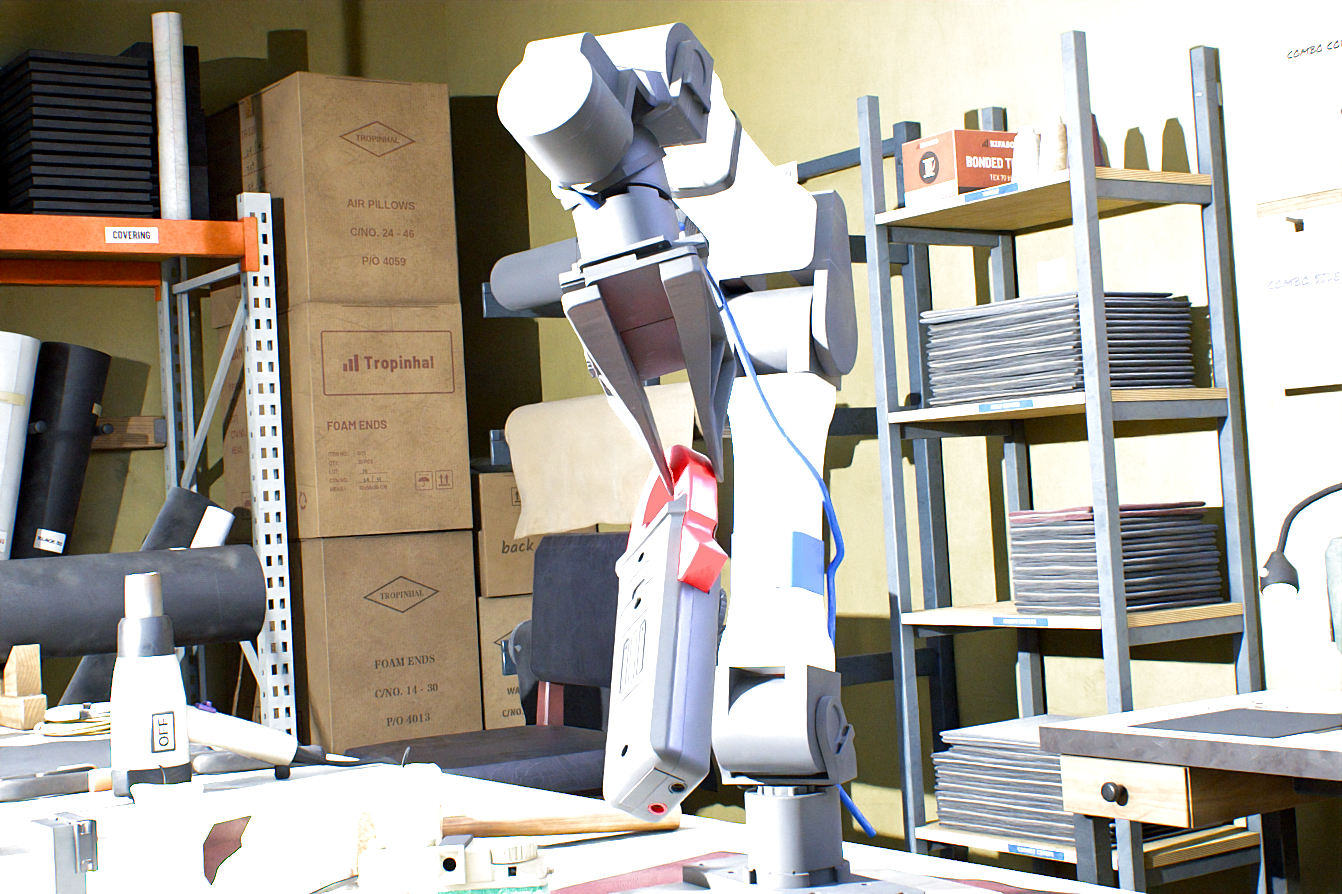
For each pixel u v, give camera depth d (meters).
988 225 3.651
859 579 4.149
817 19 4.229
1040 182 3.208
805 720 1.245
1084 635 3.622
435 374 4.721
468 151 5.515
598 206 1.088
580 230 1.098
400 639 4.639
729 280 1.344
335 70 5.404
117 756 2.079
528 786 2.914
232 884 1.336
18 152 4.431
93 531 4.931
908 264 3.937
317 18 5.386
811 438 1.312
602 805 1.663
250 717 4.882
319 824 1.594
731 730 1.265
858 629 4.155
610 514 4.032
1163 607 3.221
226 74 5.224
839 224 1.336
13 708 2.939
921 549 3.921
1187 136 3.402
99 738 2.739
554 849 1.629
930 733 3.975
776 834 1.272
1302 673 3.225
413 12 5.555
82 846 1.489
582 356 5.039
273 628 4.766
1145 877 3.094
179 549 3.149
